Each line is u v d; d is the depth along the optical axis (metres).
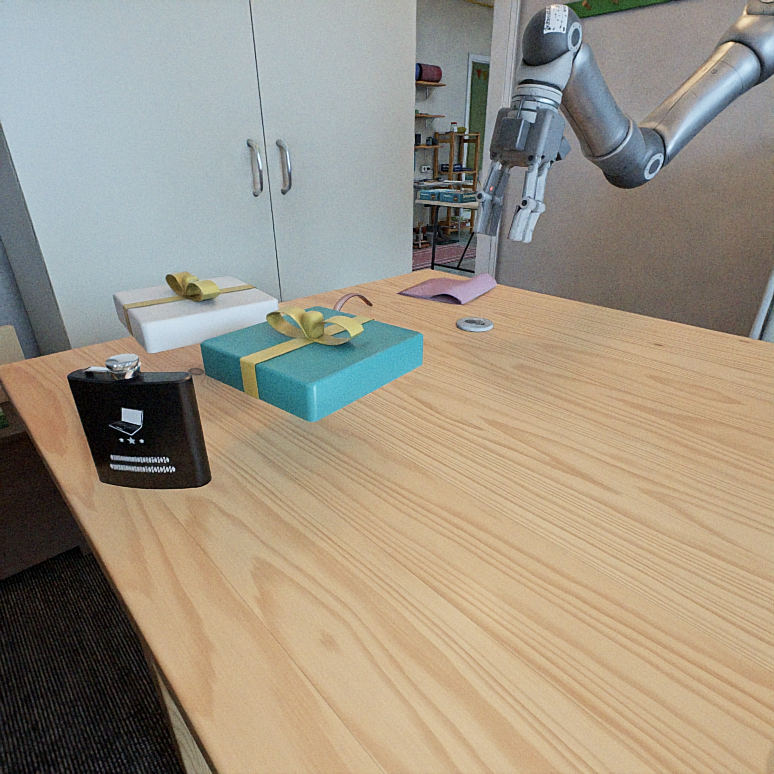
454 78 6.147
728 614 0.295
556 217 2.927
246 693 0.253
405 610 0.297
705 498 0.390
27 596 1.372
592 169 2.699
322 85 1.464
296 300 0.892
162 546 0.346
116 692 1.131
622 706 0.247
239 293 0.562
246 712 0.245
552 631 0.285
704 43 2.202
